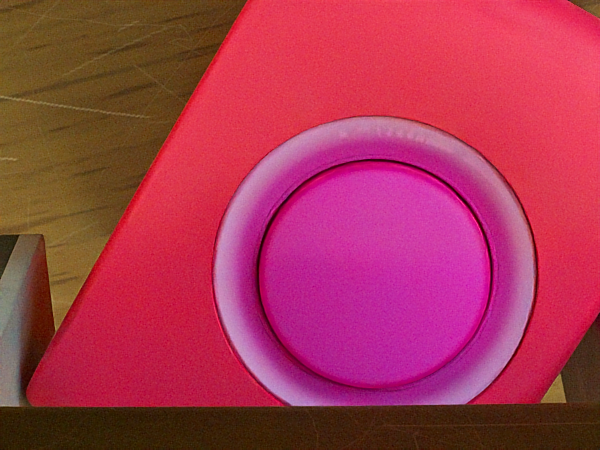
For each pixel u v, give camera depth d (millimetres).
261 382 171
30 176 247
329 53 161
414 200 164
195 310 168
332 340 168
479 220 170
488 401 170
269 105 162
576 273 166
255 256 168
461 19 159
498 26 160
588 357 177
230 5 240
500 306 169
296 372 171
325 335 168
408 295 166
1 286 175
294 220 165
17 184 247
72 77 243
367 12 159
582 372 181
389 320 167
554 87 161
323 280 166
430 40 160
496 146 163
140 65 242
